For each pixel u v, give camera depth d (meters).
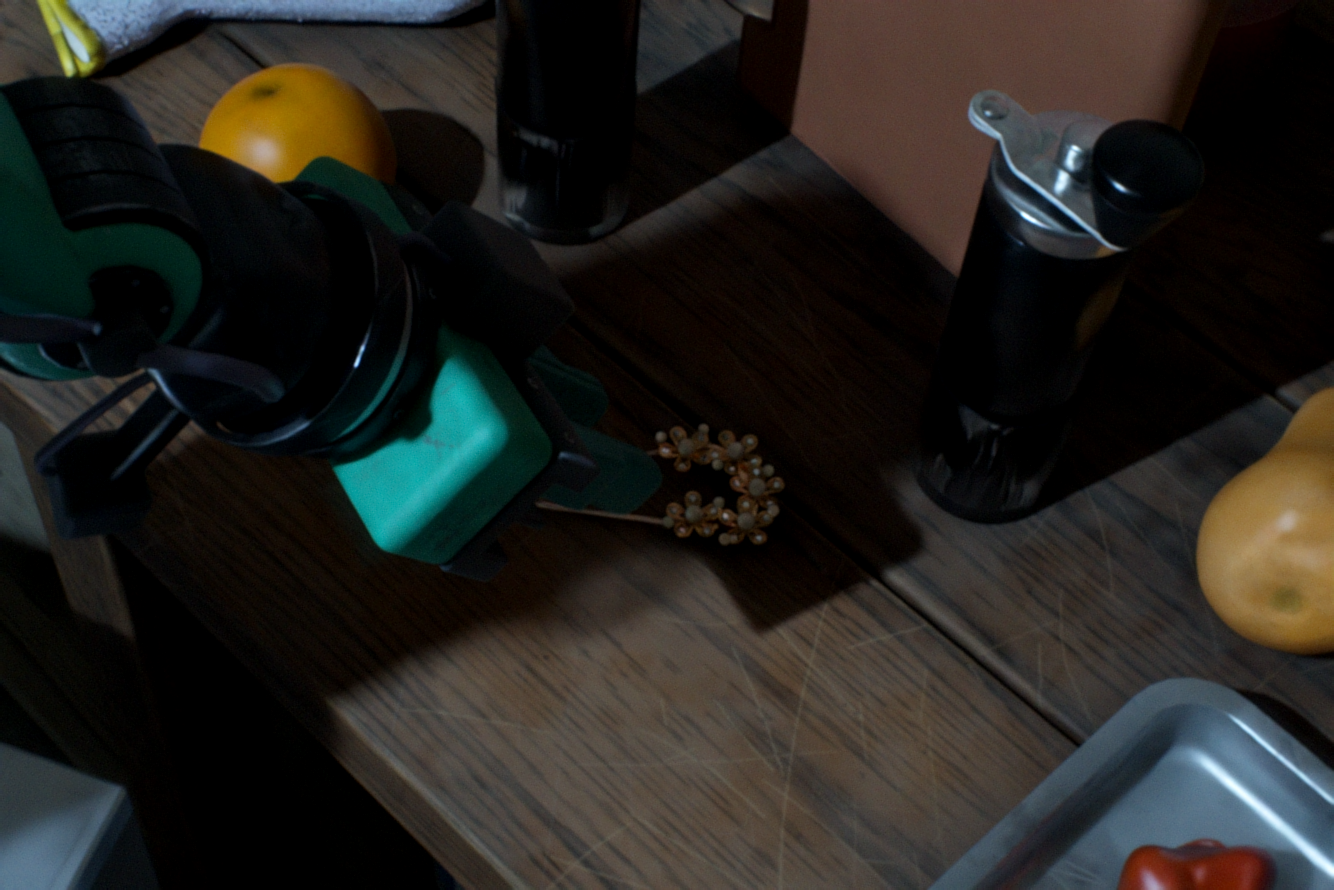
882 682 0.687
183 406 0.496
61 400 0.732
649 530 0.715
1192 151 0.570
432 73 0.835
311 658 0.679
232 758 1.228
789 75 0.807
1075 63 0.673
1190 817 0.661
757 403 0.750
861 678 0.687
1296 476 0.665
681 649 0.689
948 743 0.675
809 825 0.655
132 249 0.444
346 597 0.693
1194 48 0.641
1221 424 0.757
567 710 0.673
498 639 0.687
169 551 0.706
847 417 0.749
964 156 0.746
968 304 0.650
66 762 1.584
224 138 0.728
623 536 0.713
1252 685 0.695
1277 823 0.660
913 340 0.771
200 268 0.463
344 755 0.694
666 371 0.756
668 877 0.642
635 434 0.738
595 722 0.672
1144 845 0.637
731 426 0.743
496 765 0.661
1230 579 0.672
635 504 0.644
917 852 0.652
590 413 0.659
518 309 0.550
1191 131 0.842
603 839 0.648
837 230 0.800
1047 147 0.613
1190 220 0.814
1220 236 0.810
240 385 0.475
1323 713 0.690
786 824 0.655
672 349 0.762
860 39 0.759
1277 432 0.757
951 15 0.710
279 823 1.336
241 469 0.720
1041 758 0.674
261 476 0.718
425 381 0.531
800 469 0.734
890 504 0.728
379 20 0.836
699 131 0.826
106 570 1.014
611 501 0.635
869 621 0.700
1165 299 0.790
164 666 1.101
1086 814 0.658
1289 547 0.659
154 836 1.346
